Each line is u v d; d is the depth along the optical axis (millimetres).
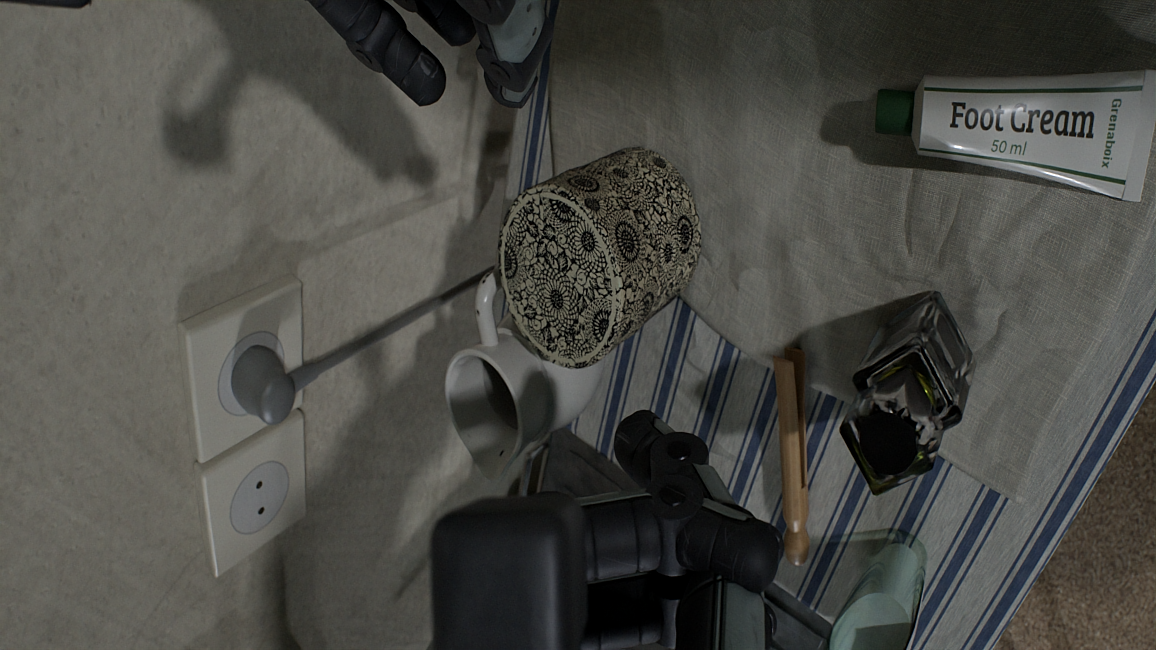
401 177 512
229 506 465
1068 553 1089
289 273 457
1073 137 258
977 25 277
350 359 539
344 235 486
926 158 304
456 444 720
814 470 382
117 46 311
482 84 548
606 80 392
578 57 398
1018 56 270
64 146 307
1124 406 280
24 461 342
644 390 437
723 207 371
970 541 338
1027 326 294
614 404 454
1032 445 306
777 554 175
